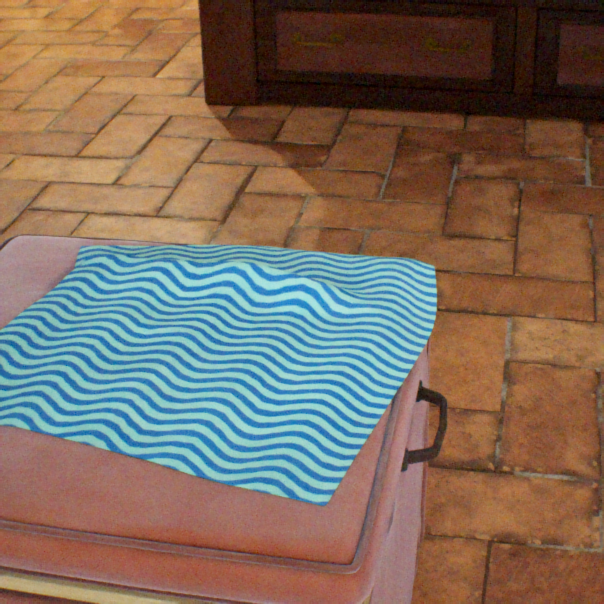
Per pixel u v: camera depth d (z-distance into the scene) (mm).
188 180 2307
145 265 1073
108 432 862
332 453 842
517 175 2289
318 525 773
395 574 968
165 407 886
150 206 2202
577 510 1387
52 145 2505
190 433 861
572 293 1862
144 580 780
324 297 1020
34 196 2265
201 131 2547
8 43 3243
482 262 1964
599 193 2207
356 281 1074
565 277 1910
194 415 879
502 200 2185
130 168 2373
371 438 865
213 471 826
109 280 1060
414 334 998
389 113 2615
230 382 915
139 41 3192
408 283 1070
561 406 1583
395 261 1105
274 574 756
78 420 876
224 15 2572
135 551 775
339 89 2613
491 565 1308
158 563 771
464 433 1536
